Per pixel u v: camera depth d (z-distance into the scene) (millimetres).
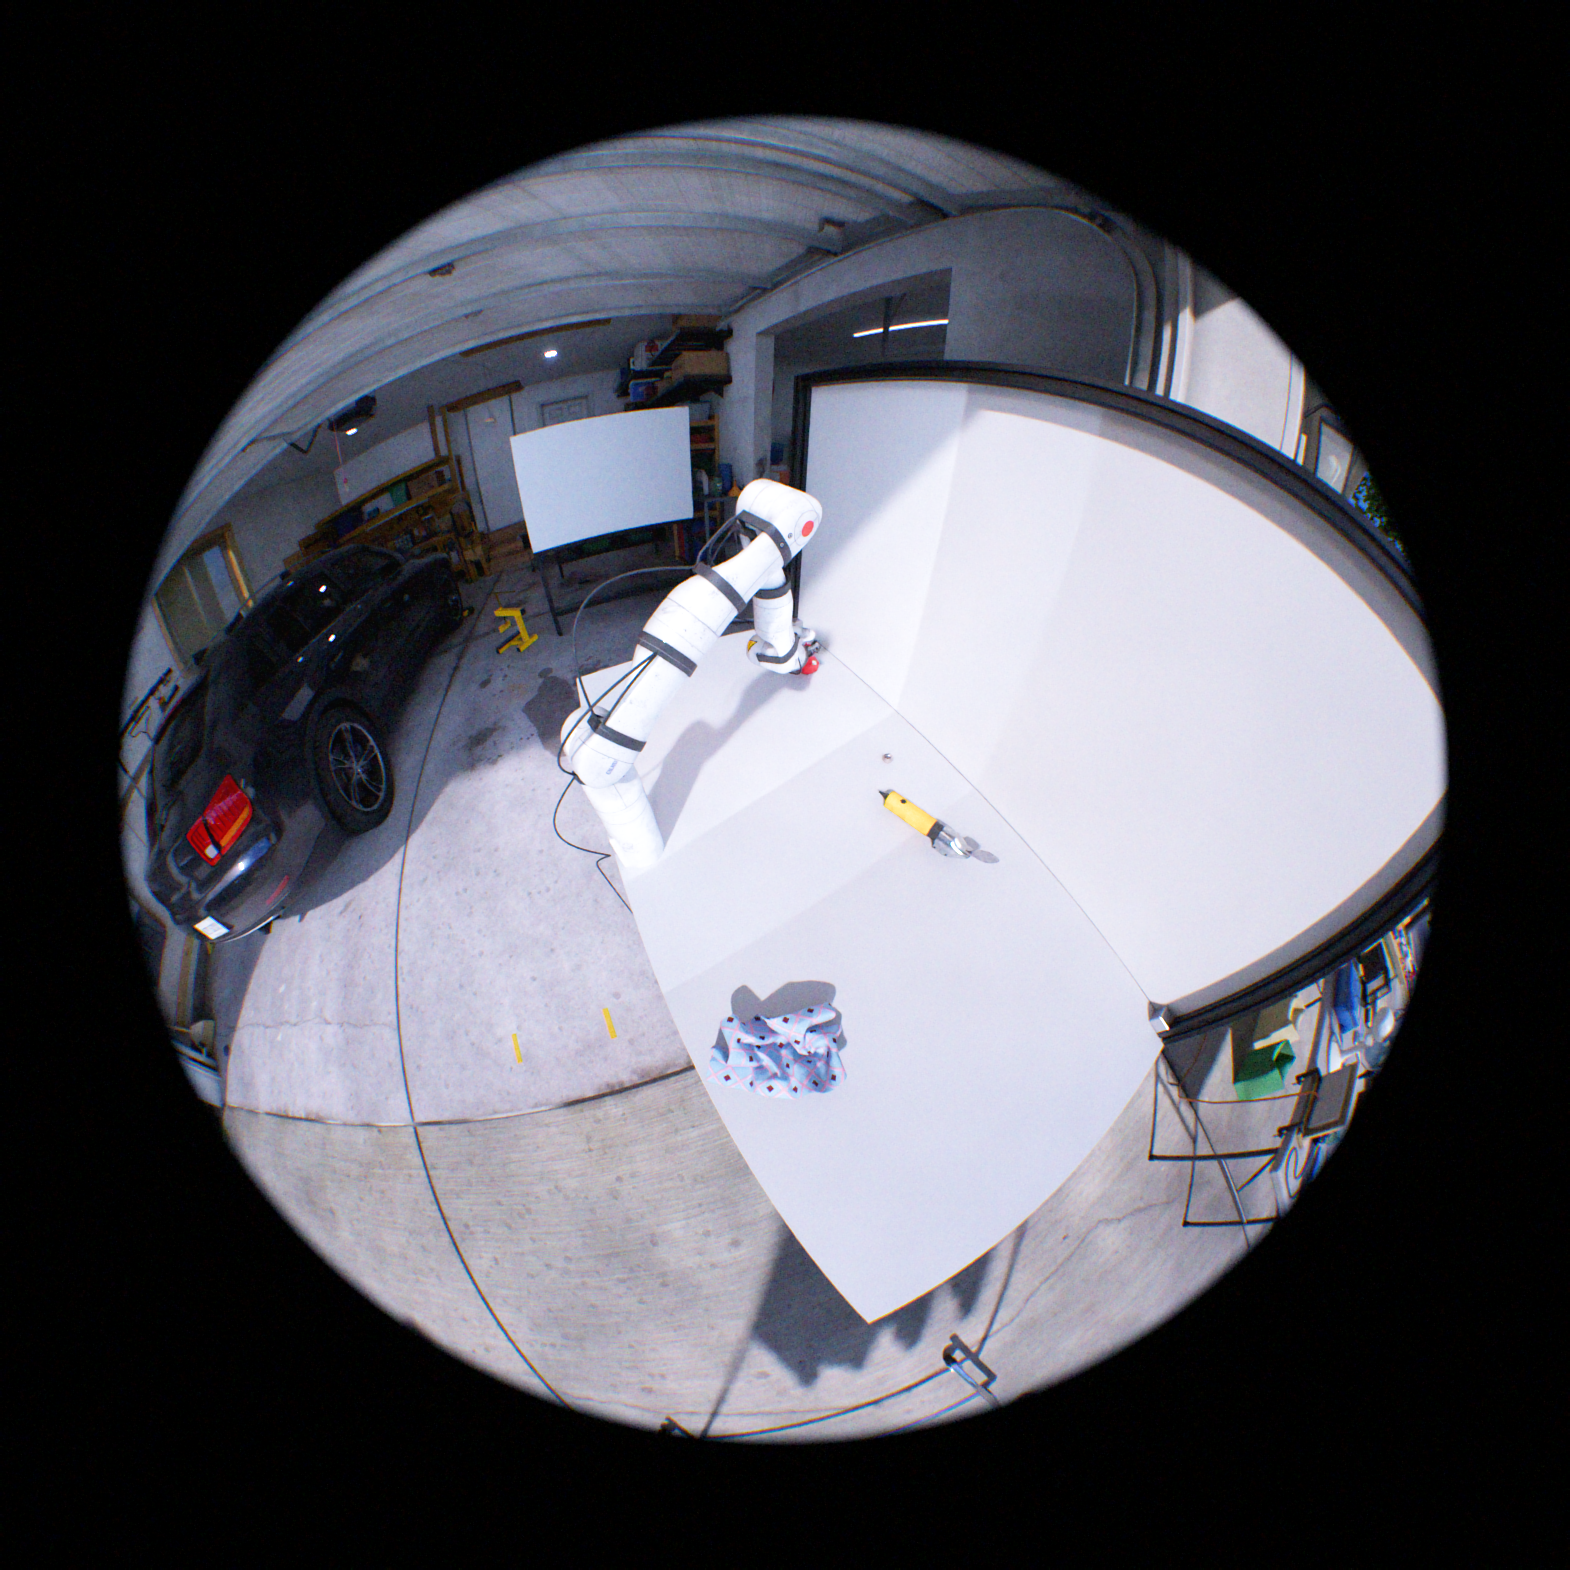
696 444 2702
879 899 681
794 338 2923
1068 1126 367
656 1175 754
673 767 879
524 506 1946
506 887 1387
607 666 2494
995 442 457
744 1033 470
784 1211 326
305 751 887
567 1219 573
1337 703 126
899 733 986
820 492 939
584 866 1494
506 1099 828
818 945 622
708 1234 624
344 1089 564
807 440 863
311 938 952
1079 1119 370
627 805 575
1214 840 358
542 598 3483
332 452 1428
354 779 1294
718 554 3683
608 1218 612
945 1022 527
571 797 1731
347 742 1266
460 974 1100
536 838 1564
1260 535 162
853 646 1115
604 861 1518
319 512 2019
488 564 4311
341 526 2541
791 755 917
